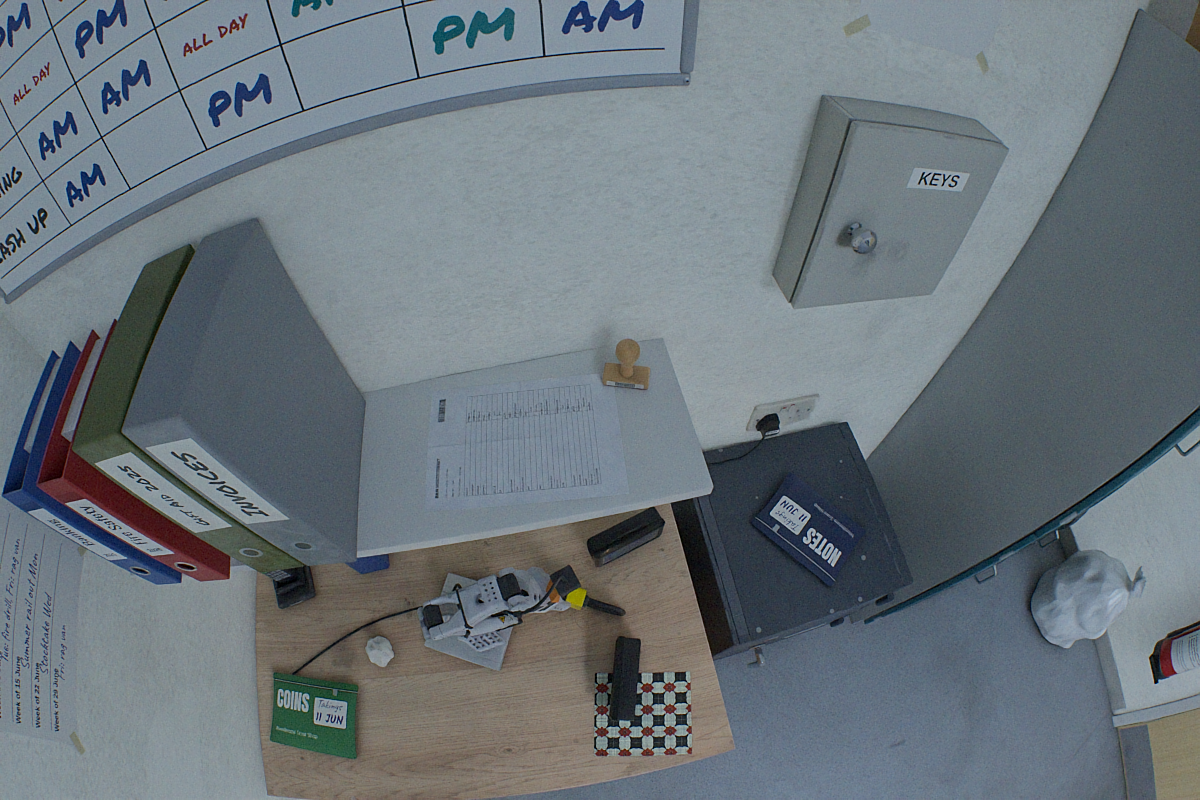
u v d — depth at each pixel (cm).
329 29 28.0
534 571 79.4
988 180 46.1
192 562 46.9
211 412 31.6
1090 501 60.7
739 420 100.0
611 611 90.9
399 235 48.9
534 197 49.1
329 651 85.9
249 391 37.6
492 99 37.5
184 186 33.8
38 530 37.1
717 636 96.8
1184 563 93.1
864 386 99.6
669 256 60.0
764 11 34.7
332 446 54.2
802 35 37.0
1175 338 39.1
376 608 91.2
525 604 70.9
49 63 16.1
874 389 101.9
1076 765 110.1
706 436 102.7
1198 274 32.4
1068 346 62.2
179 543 44.6
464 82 35.8
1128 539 123.8
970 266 71.1
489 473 61.8
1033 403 72.9
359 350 61.5
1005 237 65.6
